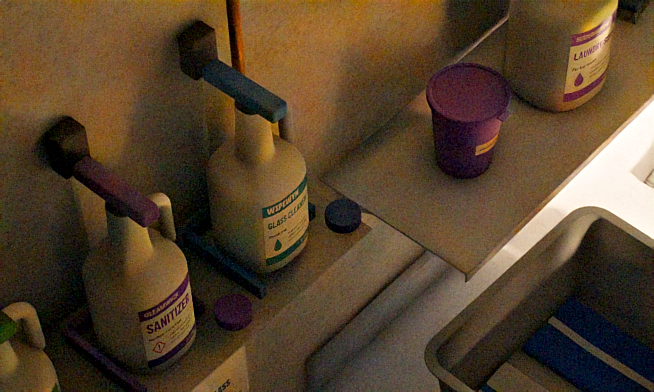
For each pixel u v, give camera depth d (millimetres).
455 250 2178
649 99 2376
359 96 2243
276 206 1882
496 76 2206
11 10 1565
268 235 1915
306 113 2147
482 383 2618
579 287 2725
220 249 1984
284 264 1977
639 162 2956
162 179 1948
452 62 2425
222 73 1820
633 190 2909
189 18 1815
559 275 2655
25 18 1589
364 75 2222
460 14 2361
